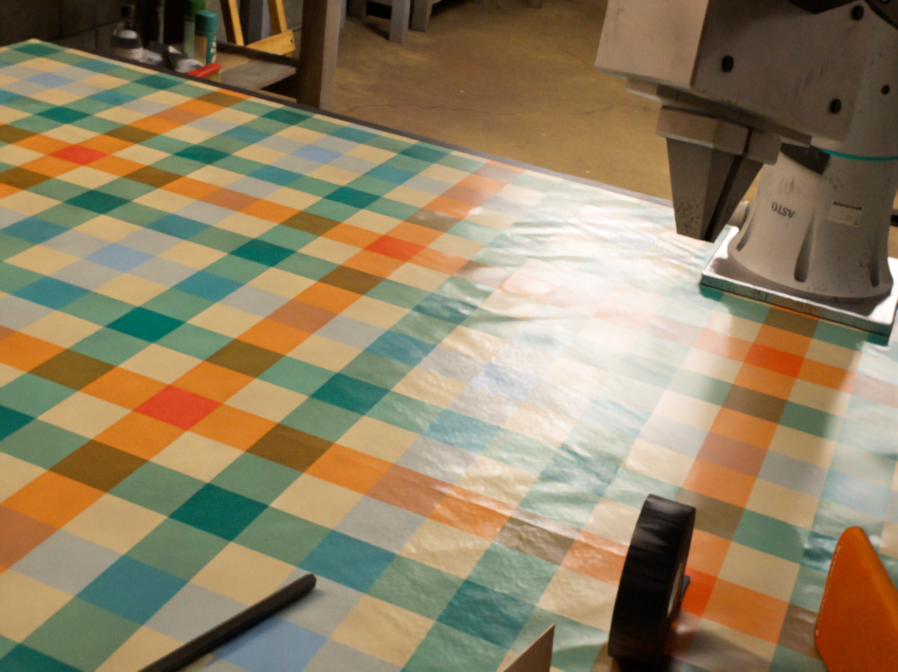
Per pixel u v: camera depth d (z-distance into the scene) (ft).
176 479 2.708
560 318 3.676
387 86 15.553
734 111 1.843
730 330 3.756
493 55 17.593
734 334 3.735
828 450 3.190
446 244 4.059
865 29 1.926
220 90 5.199
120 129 4.622
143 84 5.136
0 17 11.766
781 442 3.195
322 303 3.560
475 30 18.776
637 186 13.434
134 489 2.656
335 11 13.326
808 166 3.881
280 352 3.272
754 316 3.870
